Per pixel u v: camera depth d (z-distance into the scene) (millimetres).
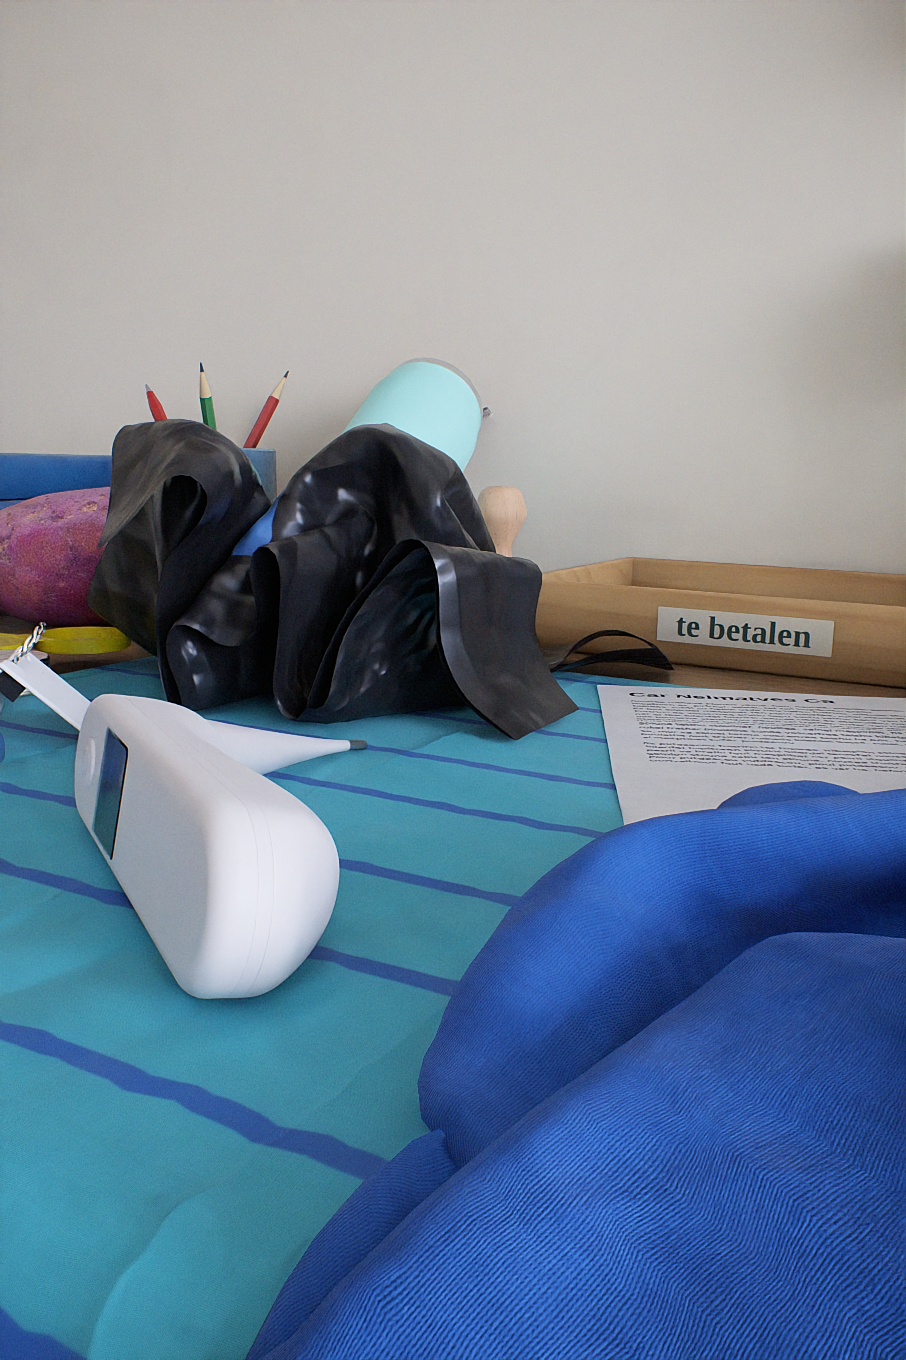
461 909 238
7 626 606
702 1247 115
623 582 697
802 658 507
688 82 654
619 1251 115
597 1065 139
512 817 300
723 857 176
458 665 384
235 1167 149
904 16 597
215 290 838
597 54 677
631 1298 111
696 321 674
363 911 236
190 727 264
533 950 164
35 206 910
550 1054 151
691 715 423
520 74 701
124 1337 126
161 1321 126
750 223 650
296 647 387
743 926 180
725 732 396
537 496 741
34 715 402
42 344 931
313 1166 150
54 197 899
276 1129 158
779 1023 139
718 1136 125
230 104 806
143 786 224
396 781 330
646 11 659
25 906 234
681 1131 127
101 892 243
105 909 234
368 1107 164
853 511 649
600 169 687
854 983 139
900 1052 128
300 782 327
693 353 678
